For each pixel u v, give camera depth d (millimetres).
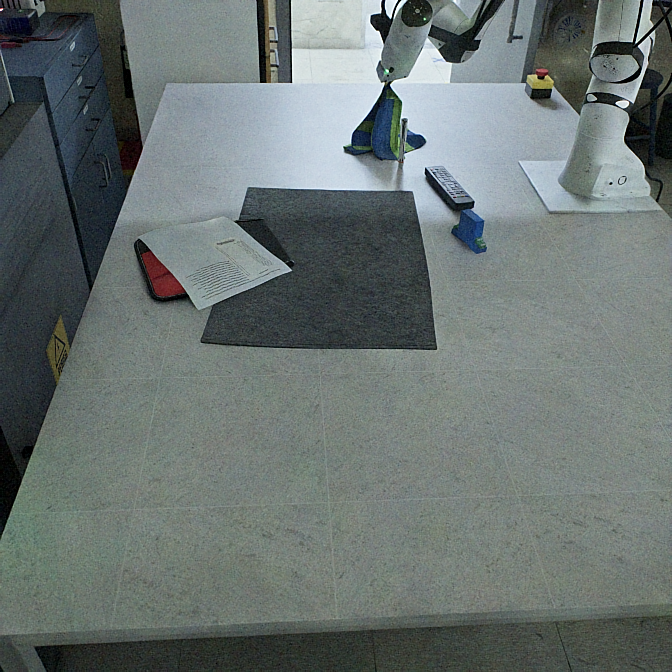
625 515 970
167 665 1582
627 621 1690
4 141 1243
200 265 1393
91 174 2474
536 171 1807
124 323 1284
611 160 1657
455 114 2129
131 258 1456
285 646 1622
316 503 974
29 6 2371
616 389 1172
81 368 1184
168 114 2079
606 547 928
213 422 1092
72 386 1149
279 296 1354
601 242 1550
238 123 2036
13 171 1236
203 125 2019
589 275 1444
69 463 1021
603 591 877
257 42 2673
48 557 898
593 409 1133
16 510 954
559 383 1181
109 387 1149
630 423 1110
